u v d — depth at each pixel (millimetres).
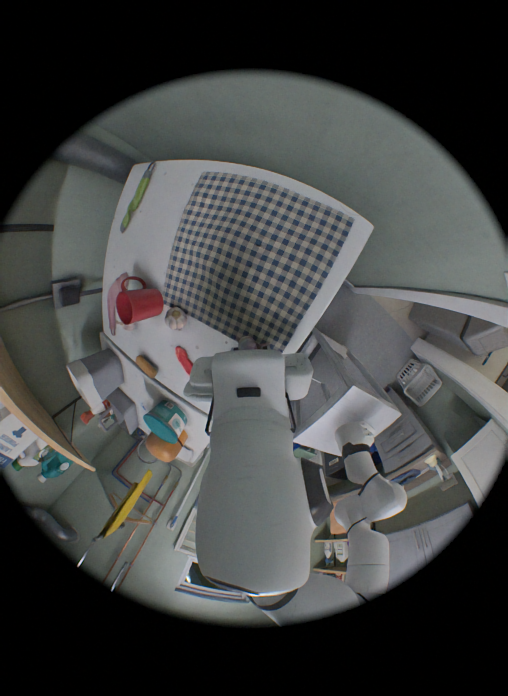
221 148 190
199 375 204
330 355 701
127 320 277
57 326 304
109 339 482
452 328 433
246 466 78
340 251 204
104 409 518
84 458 364
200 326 332
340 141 79
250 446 93
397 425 846
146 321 369
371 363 1181
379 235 273
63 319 325
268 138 131
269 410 122
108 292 356
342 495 856
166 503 754
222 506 56
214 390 121
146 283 319
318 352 1030
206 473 83
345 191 204
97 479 580
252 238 230
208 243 249
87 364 357
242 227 224
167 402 470
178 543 493
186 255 267
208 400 181
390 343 1052
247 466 78
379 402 425
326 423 520
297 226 203
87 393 331
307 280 240
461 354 465
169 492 876
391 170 76
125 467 834
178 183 194
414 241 183
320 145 108
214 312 309
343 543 552
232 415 118
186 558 409
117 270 323
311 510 69
